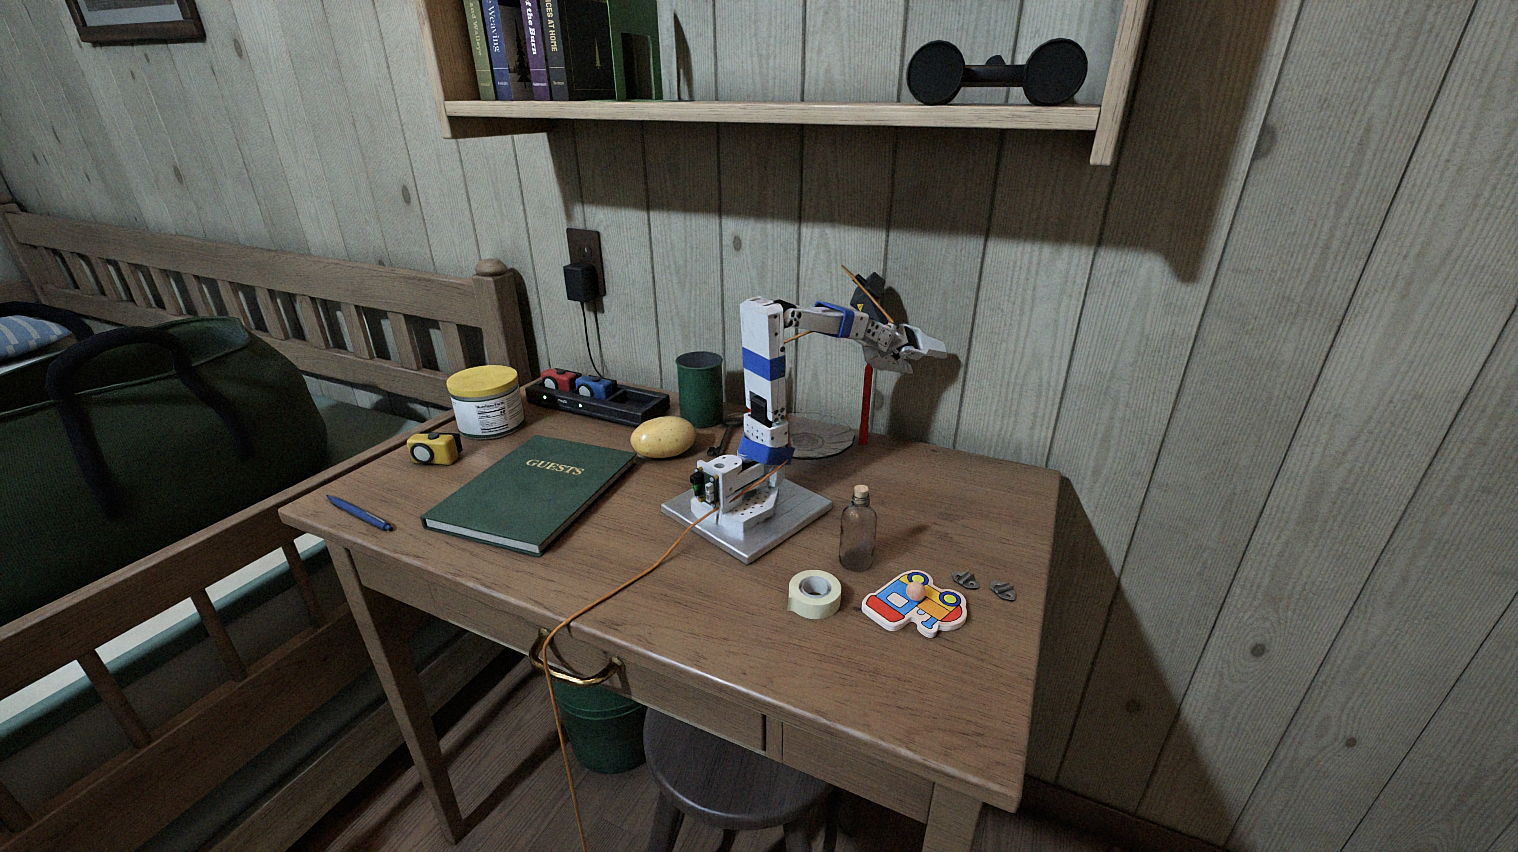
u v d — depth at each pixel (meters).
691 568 0.741
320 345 1.535
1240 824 1.082
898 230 0.916
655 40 0.908
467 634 1.408
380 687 1.276
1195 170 0.746
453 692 1.403
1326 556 0.856
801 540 0.788
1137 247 0.802
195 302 1.695
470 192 1.220
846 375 1.045
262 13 1.254
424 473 0.924
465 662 1.418
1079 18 0.734
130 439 0.946
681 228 1.061
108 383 1.127
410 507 0.848
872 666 0.615
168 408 0.988
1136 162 0.767
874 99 0.858
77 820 0.791
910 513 0.839
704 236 1.050
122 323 1.908
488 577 0.727
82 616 0.758
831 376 1.057
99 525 0.923
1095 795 1.185
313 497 0.869
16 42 1.649
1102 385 0.886
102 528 0.927
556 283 1.223
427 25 0.855
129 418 0.949
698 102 0.813
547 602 0.691
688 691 0.677
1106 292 0.837
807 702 0.579
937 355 0.919
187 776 0.894
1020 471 0.932
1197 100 0.720
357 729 1.202
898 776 0.600
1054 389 0.916
